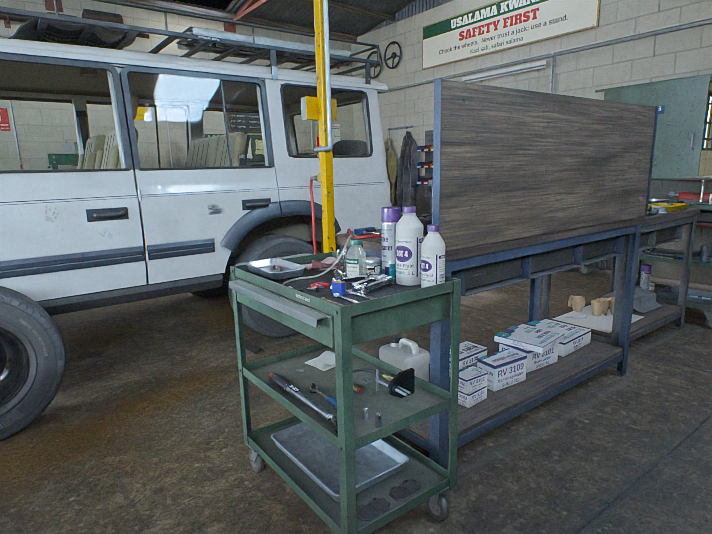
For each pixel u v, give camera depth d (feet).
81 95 12.344
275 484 6.074
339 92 13.739
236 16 22.396
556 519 5.363
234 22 9.652
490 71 20.489
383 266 5.287
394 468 5.365
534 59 18.679
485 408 6.790
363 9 23.815
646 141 8.004
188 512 5.612
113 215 8.462
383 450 5.859
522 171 6.078
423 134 24.133
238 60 23.836
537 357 7.996
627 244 8.975
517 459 6.469
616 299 9.288
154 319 13.030
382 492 5.151
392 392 5.129
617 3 16.169
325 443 6.072
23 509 5.729
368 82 11.826
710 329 11.240
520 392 7.240
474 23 20.701
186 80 12.097
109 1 8.312
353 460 4.285
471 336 11.157
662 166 15.728
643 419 7.395
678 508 5.487
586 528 5.220
